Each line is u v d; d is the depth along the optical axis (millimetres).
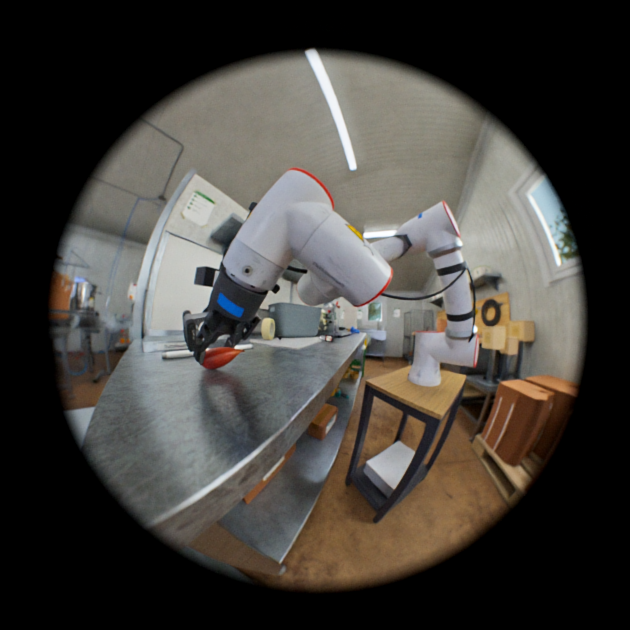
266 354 362
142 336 279
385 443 756
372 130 552
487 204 532
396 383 432
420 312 3534
